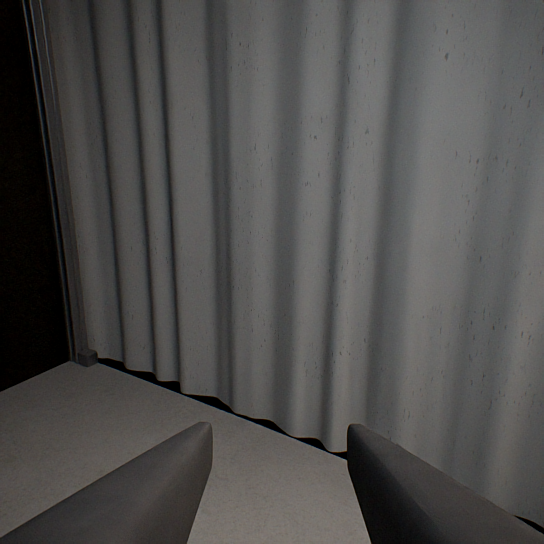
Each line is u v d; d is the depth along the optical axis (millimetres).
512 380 678
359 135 707
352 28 676
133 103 930
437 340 727
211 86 829
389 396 778
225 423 927
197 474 106
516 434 700
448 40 621
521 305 647
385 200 717
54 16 965
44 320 1353
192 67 836
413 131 661
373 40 673
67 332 1126
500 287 658
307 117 737
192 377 1006
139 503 72
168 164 906
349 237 749
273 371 902
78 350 1130
